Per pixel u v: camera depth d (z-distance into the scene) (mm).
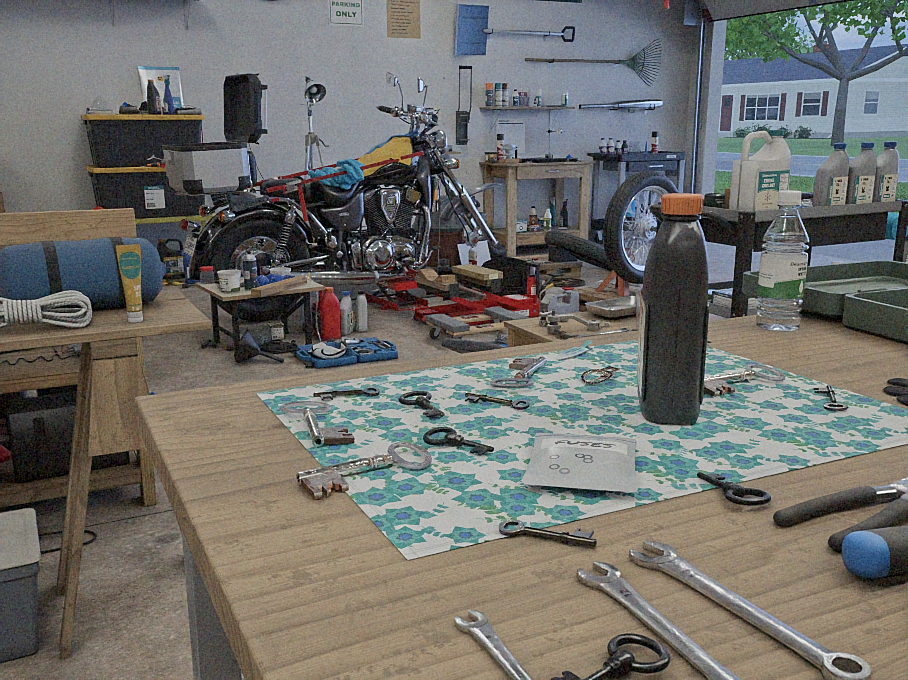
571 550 656
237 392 1040
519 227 7718
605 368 1086
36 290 1951
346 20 7077
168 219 6240
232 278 4382
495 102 7695
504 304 5387
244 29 6755
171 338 4876
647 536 677
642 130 8570
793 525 695
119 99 6483
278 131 7035
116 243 2046
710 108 8522
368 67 7242
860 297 1347
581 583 609
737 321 1387
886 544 601
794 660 524
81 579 2328
